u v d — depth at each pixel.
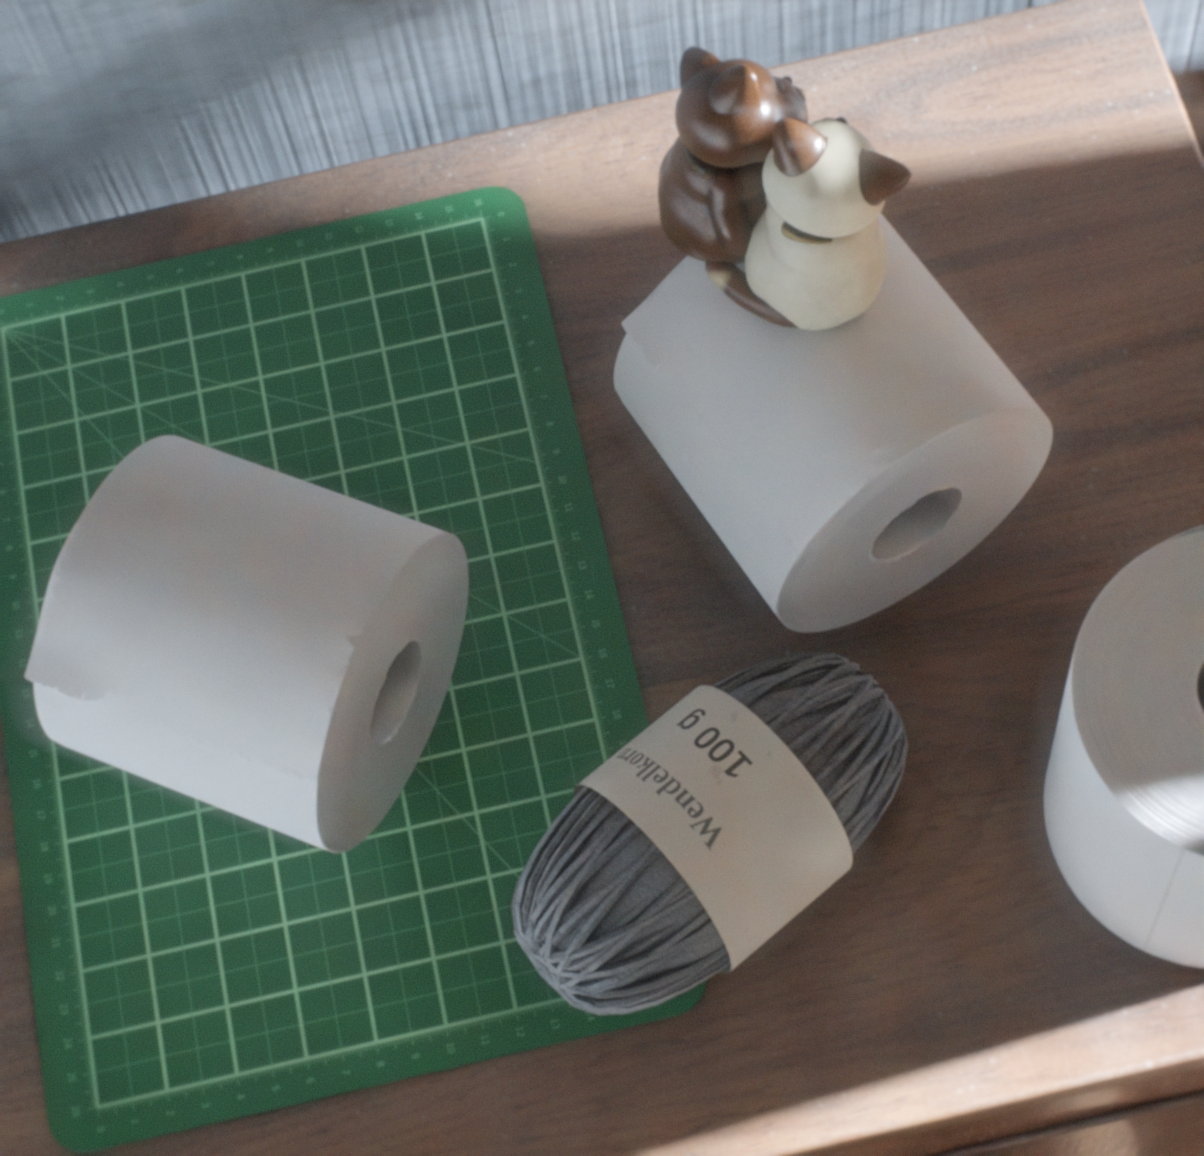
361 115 1.048
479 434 0.970
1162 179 0.994
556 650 0.928
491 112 1.065
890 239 0.880
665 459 0.897
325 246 1.013
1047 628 0.917
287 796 0.824
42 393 0.995
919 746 0.902
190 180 1.064
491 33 1.018
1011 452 0.870
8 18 0.949
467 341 0.988
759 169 0.819
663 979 0.816
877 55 1.032
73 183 1.048
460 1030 0.869
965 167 1.005
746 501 0.853
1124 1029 0.851
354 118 1.049
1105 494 0.938
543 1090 0.860
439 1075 0.866
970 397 0.833
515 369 0.981
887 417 0.826
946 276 0.984
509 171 1.024
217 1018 0.879
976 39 1.031
